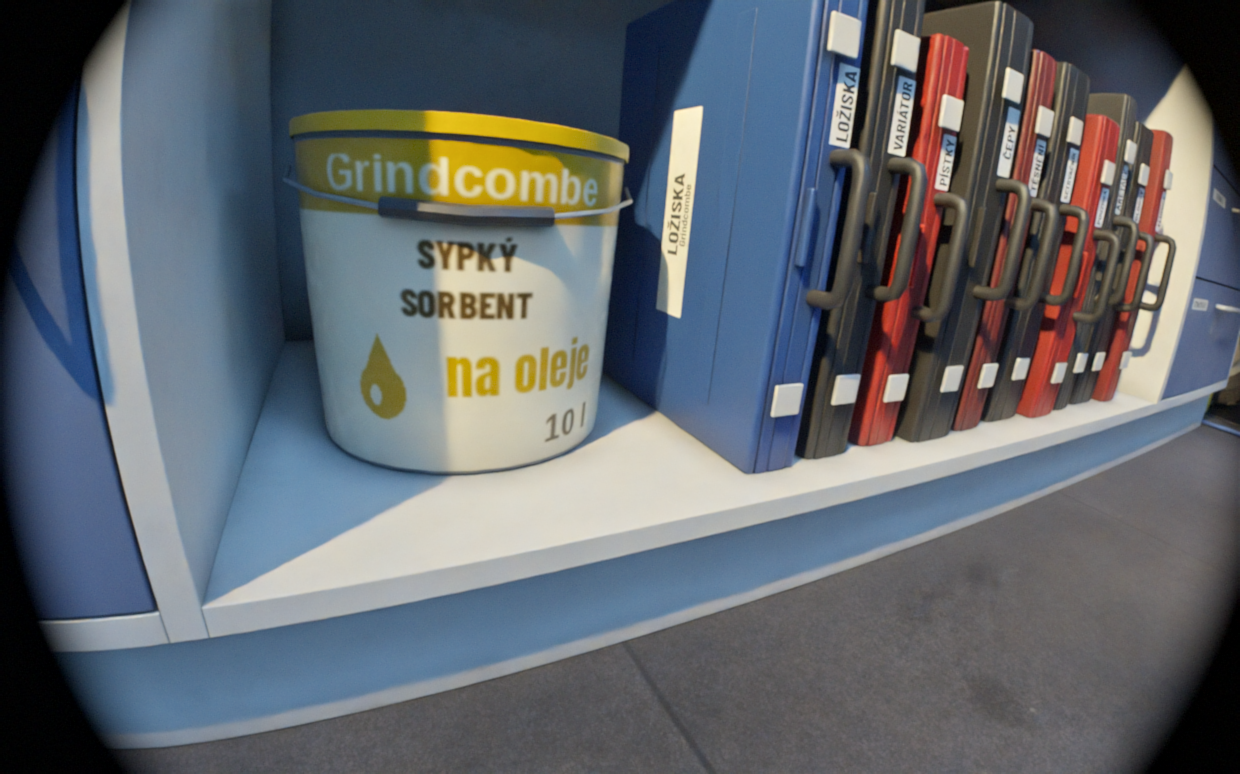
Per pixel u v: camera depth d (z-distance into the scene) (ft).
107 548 0.794
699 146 1.680
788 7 1.292
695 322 1.772
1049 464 2.569
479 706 1.309
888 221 1.569
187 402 0.958
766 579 1.775
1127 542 2.252
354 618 1.164
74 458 0.736
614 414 1.991
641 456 1.673
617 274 2.252
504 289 1.318
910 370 1.929
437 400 1.369
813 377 1.682
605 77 2.834
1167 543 2.245
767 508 1.489
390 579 1.051
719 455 1.727
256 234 1.839
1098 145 1.978
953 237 1.613
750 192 1.489
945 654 1.584
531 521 1.286
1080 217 1.955
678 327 1.866
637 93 1.994
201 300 1.096
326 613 1.011
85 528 0.769
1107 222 2.224
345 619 1.155
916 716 1.360
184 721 1.046
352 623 1.165
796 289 1.462
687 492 1.482
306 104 2.273
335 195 1.202
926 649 1.604
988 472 2.266
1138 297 2.415
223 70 1.278
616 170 1.497
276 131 2.254
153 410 0.779
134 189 0.714
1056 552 2.160
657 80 1.864
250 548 1.076
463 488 1.403
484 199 1.227
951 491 2.160
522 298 1.350
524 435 1.492
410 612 1.223
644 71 1.937
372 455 1.448
